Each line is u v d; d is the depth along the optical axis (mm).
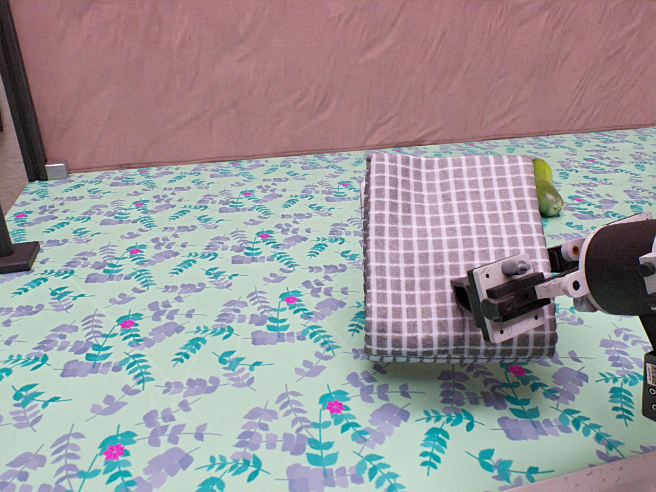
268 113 983
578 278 311
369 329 399
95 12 843
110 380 441
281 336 497
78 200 813
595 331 504
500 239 413
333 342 489
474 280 319
